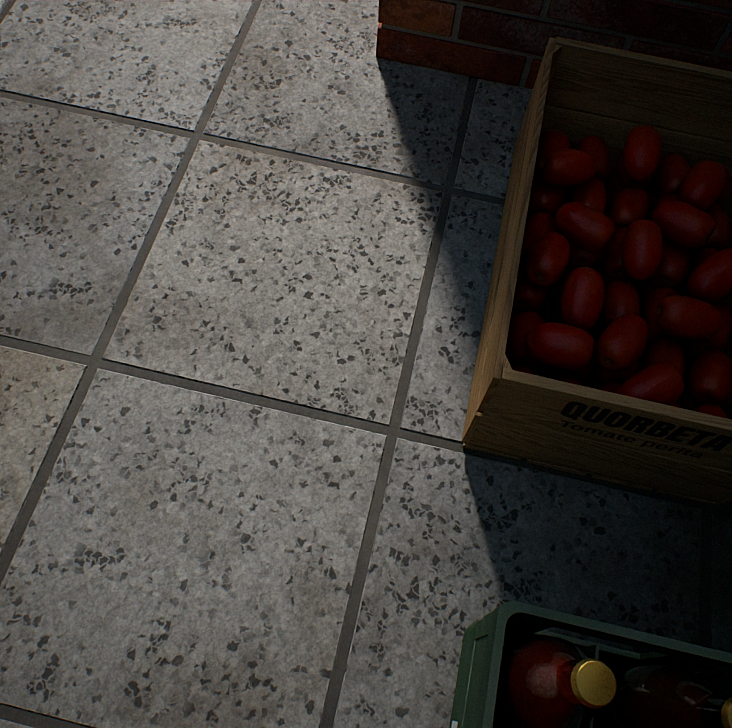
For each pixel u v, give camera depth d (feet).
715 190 2.984
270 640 2.557
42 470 2.791
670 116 3.182
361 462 2.868
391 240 3.356
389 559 2.702
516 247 2.517
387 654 2.554
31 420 2.871
